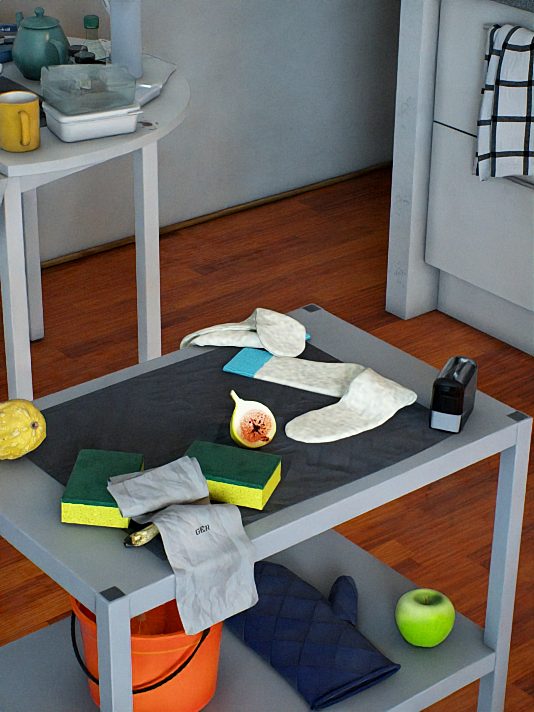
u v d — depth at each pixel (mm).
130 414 1884
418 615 1997
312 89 4806
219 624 1881
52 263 4406
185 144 4571
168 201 4608
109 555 1627
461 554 3194
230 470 1711
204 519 1635
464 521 3301
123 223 4532
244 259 4470
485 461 3515
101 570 1603
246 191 4786
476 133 3817
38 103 3030
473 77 3773
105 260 4452
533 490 3411
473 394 1881
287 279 4354
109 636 1570
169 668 1854
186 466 1682
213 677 1923
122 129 3131
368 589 2145
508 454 1907
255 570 2136
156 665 1847
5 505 1707
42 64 3400
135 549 1637
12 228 3118
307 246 4556
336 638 2001
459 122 3851
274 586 2103
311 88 4802
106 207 4473
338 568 2187
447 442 1837
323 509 1710
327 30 4759
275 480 1736
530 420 1890
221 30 4504
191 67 4484
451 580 3115
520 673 2864
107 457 1732
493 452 1869
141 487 1654
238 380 1962
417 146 3927
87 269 4397
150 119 3223
